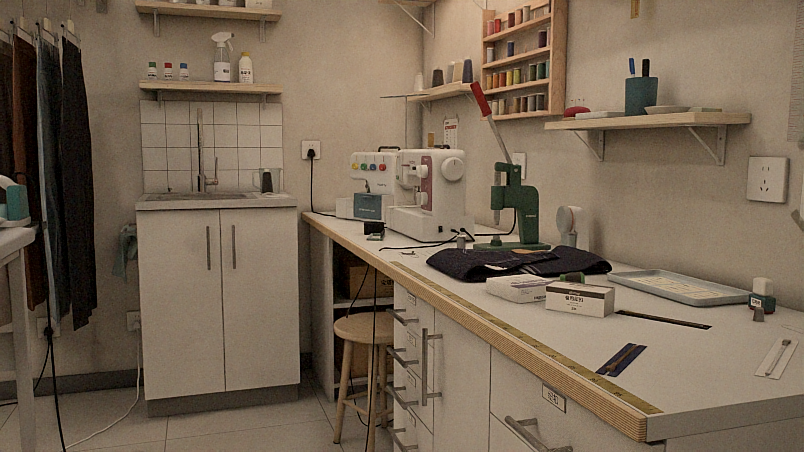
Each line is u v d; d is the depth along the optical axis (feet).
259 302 8.312
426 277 4.856
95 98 8.726
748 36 4.171
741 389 2.610
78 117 7.890
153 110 8.944
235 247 8.137
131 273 9.128
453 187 6.594
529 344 3.198
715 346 3.177
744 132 4.228
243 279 8.215
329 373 8.703
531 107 6.639
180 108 9.049
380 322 7.338
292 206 8.352
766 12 4.035
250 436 7.708
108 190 8.910
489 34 7.501
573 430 2.875
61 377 8.974
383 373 7.753
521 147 7.125
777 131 3.988
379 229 7.205
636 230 5.303
